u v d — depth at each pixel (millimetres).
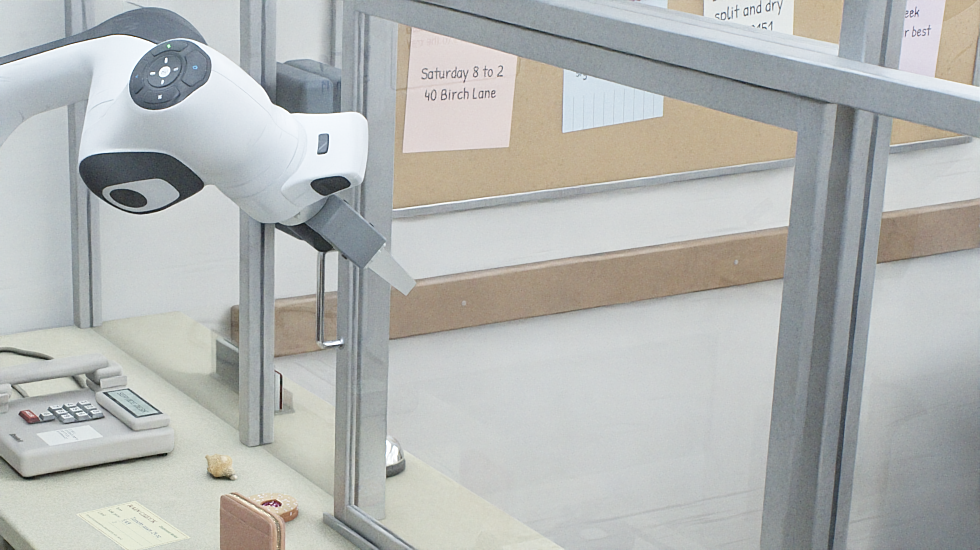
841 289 1724
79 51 1801
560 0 1977
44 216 3276
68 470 2719
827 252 1726
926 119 1564
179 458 2762
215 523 2550
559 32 1962
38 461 2678
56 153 3254
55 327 3342
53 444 2692
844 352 1746
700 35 1784
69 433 2731
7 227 3253
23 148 3226
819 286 1741
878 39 1661
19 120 1862
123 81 1740
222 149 1680
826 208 1720
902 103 1583
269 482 2680
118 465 2737
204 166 1700
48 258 3301
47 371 2829
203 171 1711
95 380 2866
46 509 2592
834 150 1702
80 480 2686
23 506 2601
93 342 3242
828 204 1717
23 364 2835
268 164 1712
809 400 1772
